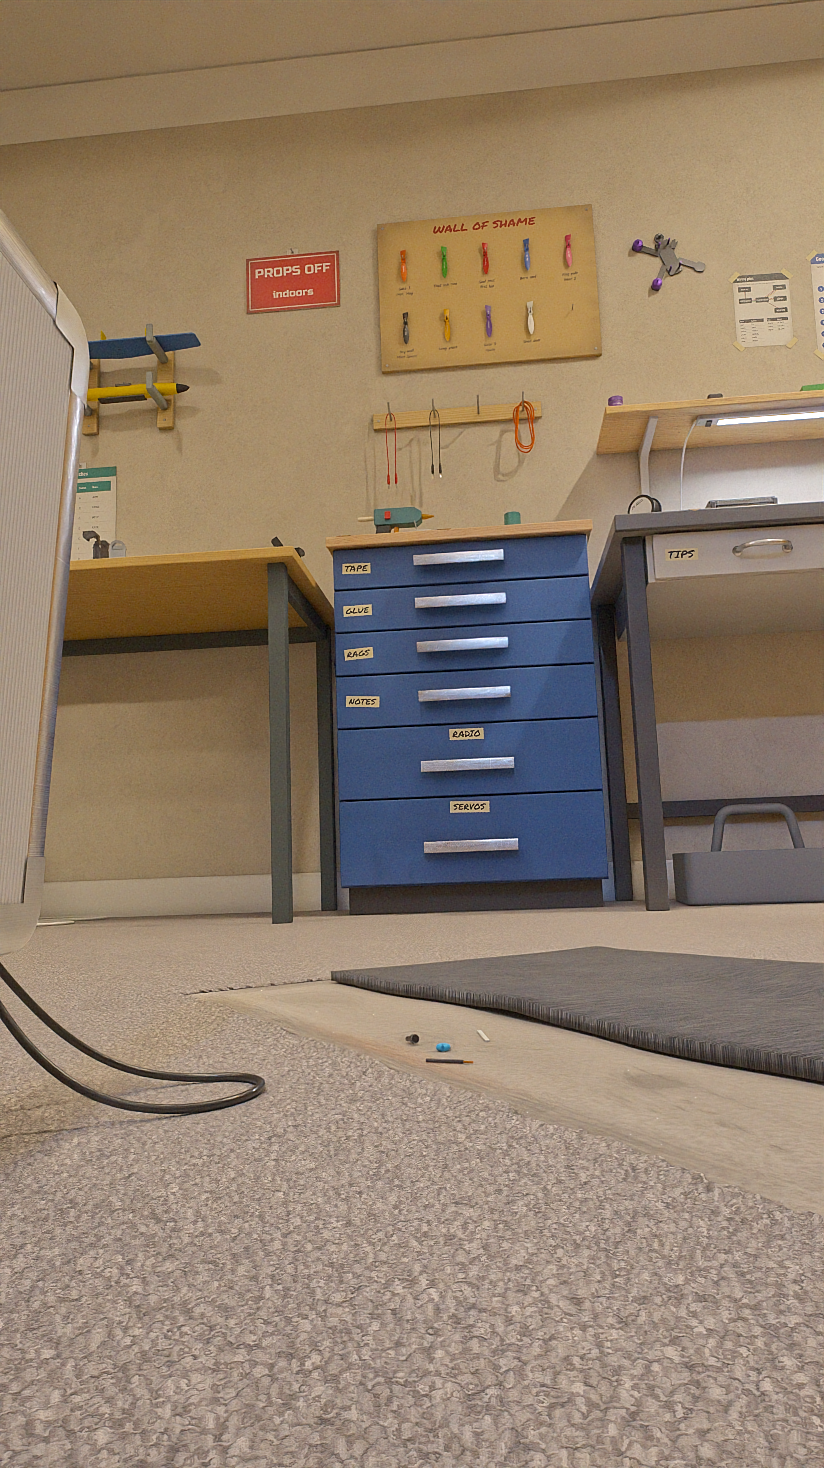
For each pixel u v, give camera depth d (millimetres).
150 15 2469
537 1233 248
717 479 2425
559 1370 181
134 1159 326
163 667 2489
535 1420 165
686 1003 563
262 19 2492
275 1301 214
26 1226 266
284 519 2518
